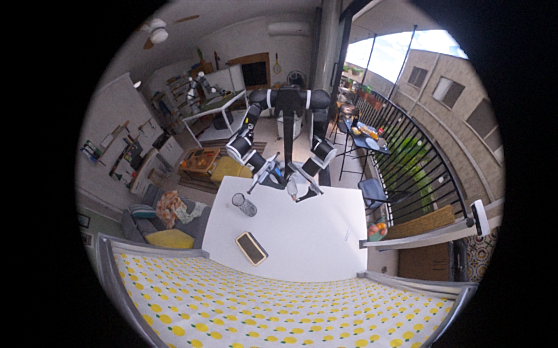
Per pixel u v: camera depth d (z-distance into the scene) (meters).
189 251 0.340
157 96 1.101
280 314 0.158
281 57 1.328
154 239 0.328
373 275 0.323
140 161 0.806
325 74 0.858
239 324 0.087
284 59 1.368
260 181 0.309
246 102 1.895
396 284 0.173
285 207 0.645
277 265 0.472
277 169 0.345
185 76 1.488
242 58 1.268
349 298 0.216
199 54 0.804
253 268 0.454
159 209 0.636
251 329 0.082
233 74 1.318
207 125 2.543
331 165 1.722
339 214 0.622
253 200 0.663
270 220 0.602
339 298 0.232
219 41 0.756
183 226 0.733
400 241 0.253
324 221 0.601
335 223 0.593
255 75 1.592
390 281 0.208
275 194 0.688
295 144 1.960
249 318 0.118
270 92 0.400
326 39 0.485
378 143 0.981
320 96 0.396
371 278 0.325
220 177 1.075
